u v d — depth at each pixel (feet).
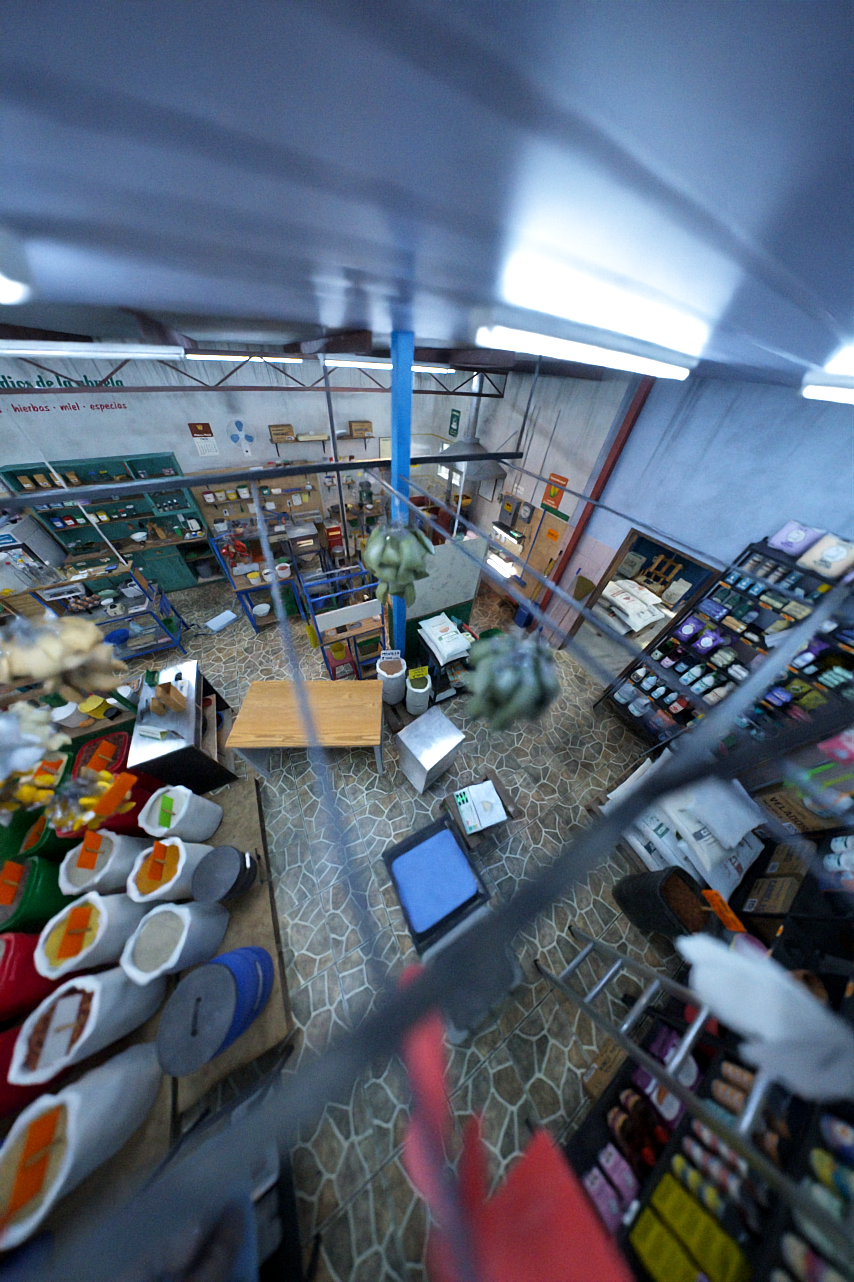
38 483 11.143
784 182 0.646
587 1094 5.051
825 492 5.633
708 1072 3.827
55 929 4.640
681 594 16.746
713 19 0.374
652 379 7.423
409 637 11.491
